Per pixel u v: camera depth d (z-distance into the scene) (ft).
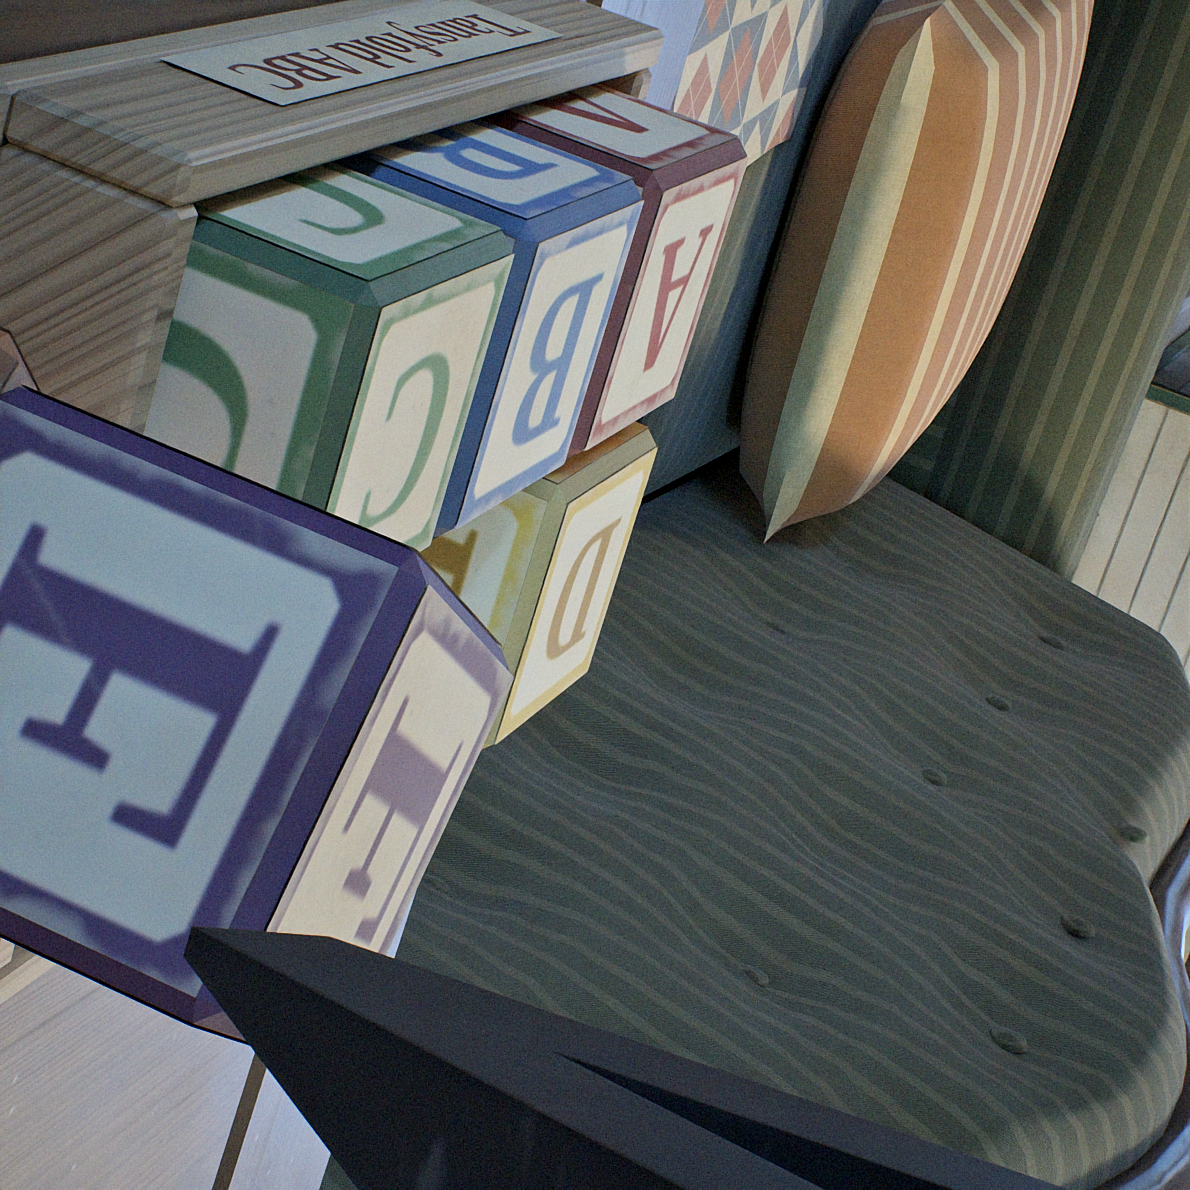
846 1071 4.670
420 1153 0.429
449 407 1.174
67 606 0.831
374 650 0.818
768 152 6.328
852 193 6.325
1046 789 6.229
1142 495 9.124
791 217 6.505
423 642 0.839
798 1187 0.412
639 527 6.535
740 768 5.524
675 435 6.664
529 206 1.216
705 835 5.170
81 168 1.051
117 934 0.806
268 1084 1.884
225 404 1.084
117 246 1.051
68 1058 1.540
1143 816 6.501
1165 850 6.625
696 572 6.431
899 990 5.009
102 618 0.828
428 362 1.130
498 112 1.356
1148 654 7.423
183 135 1.056
